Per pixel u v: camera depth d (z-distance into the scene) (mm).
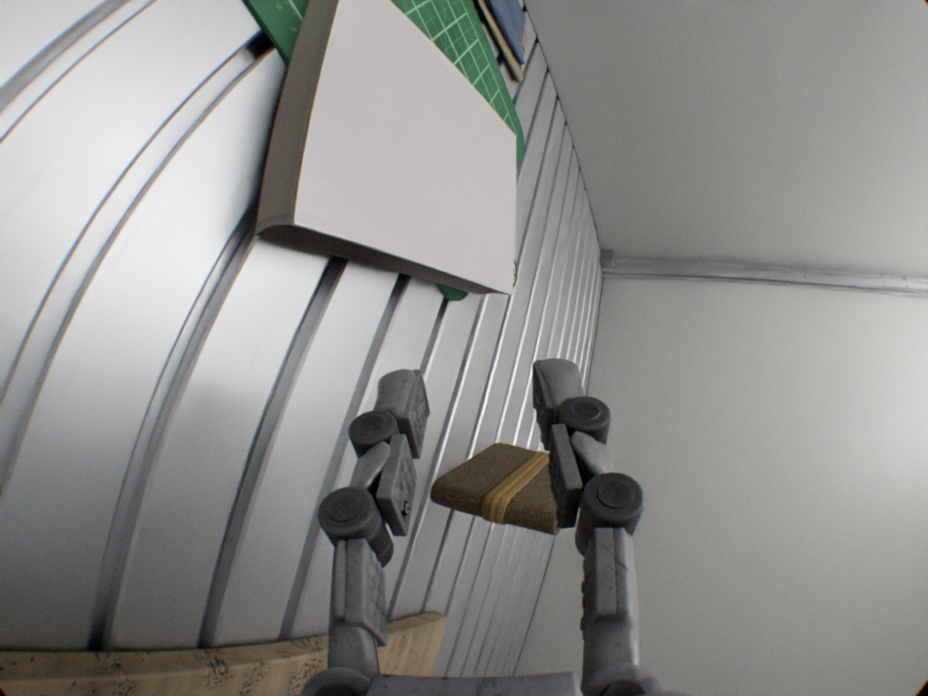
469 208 219
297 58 127
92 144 76
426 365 250
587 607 57
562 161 496
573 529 607
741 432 550
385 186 155
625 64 398
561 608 550
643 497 69
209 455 123
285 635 153
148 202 97
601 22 356
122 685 67
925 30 174
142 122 89
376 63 142
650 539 545
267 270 143
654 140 490
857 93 277
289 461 157
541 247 433
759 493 494
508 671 495
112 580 91
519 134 350
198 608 111
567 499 78
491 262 248
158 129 94
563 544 602
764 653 372
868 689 262
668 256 711
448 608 298
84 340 83
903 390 420
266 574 143
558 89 467
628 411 658
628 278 773
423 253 182
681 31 328
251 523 138
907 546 325
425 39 171
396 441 93
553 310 480
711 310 664
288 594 152
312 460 168
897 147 297
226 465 129
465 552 317
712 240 625
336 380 180
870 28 209
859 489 407
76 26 61
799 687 318
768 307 611
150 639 91
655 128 471
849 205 417
